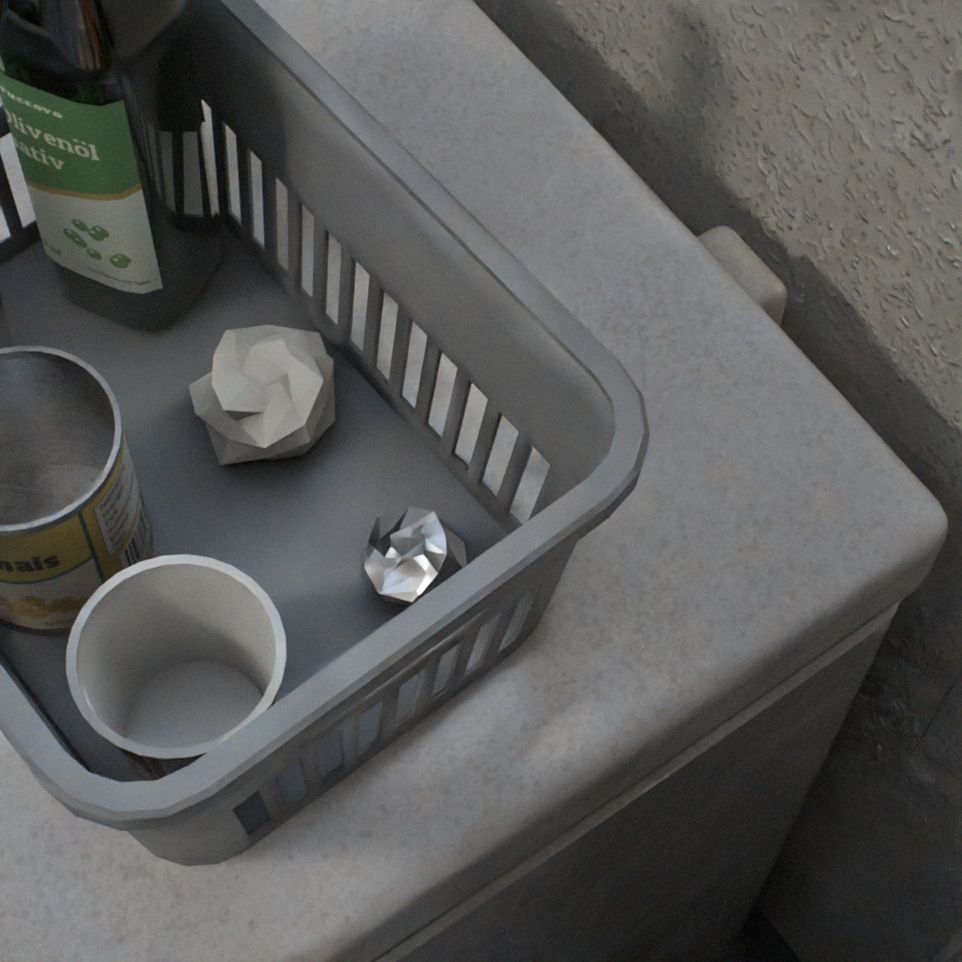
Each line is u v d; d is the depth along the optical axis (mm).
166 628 682
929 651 1006
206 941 656
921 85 757
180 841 625
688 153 954
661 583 729
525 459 693
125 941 655
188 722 690
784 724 820
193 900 663
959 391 851
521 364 658
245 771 553
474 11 877
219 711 693
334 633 714
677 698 708
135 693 694
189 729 689
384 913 669
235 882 667
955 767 1049
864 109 801
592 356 625
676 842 868
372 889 668
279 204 816
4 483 738
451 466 746
